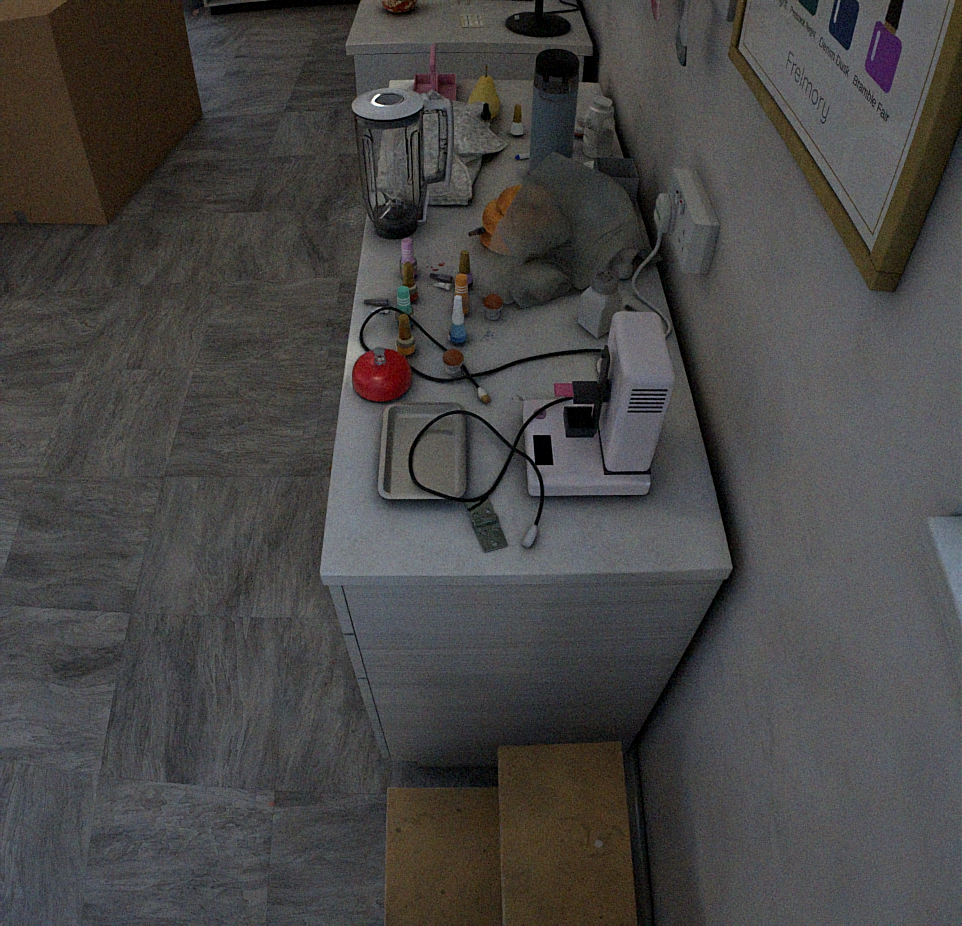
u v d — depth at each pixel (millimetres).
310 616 1823
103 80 2537
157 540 1938
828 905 637
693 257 1061
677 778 1218
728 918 911
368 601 987
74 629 1766
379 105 1141
